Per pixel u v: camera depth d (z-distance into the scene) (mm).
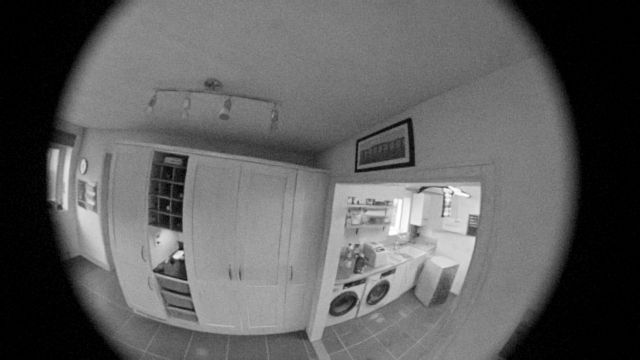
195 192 896
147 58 215
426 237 2452
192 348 478
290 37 292
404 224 2684
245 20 218
